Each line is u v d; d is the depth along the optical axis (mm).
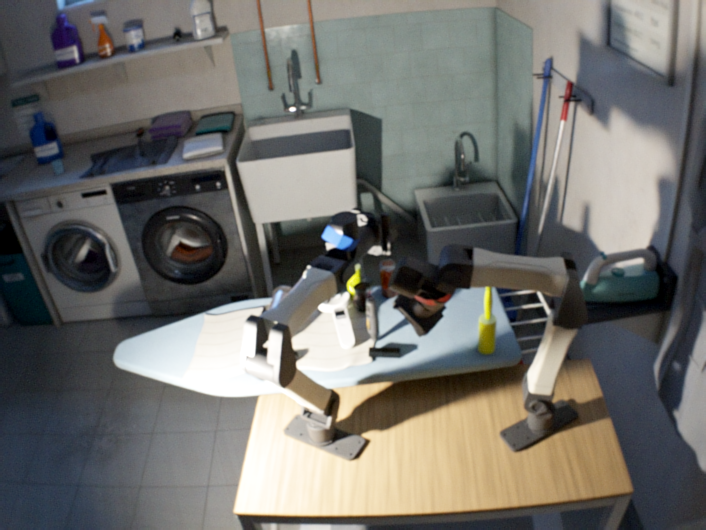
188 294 3107
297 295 1153
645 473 1700
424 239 3230
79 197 2785
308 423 1336
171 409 2579
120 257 2988
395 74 3117
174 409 2578
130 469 2282
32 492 2166
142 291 3109
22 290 3066
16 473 2256
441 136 3319
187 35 2944
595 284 1532
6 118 3094
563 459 1233
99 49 2803
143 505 2119
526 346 2704
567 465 1217
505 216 3229
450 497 1194
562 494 1154
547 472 1211
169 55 2994
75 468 2288
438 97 3195
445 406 1425
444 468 1263
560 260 1095
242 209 2948
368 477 1266
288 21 2942
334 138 3160
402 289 1136
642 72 1508
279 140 3152
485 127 3299
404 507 1186
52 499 2138
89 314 3182
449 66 3102
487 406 1406
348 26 2966
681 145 1336
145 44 2949
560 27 2083
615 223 1860
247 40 2976
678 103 1341
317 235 3634
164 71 3039
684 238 1406
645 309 1508
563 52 2103
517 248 2674
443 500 1189
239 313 1696
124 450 2375
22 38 2852
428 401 1446
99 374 2817
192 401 2616
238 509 1215
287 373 1097
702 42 1171
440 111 3239
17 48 2879
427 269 1135
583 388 1408
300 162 2715
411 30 2990
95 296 3114
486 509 1157
